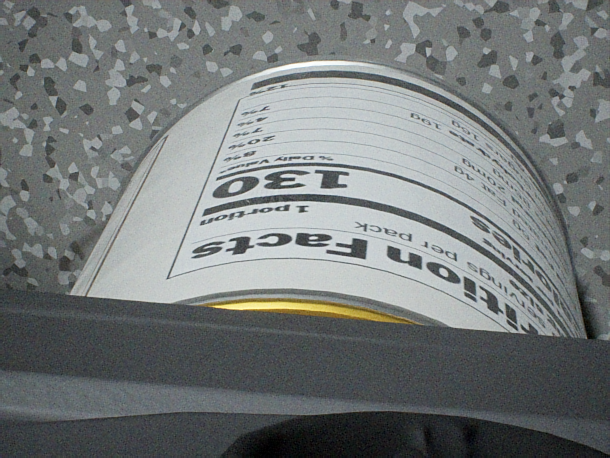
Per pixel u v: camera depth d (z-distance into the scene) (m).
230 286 0.186
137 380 0.107
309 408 0.106
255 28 0.317
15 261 0.349
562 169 0.311
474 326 0.188
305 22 0.314
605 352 0.124
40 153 0.339
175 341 0.117
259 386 0.108
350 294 0.184
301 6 0.313
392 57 0.312
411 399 0.108
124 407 0.105
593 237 0.314
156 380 0.107
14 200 0.344
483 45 0.306
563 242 0.269
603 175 0.309
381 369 0.114
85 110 0.332
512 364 0.119
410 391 0.110
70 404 0.105
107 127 0.332
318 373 0.112
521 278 0.216
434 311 0.186
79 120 0.334
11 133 0.339
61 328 0.118
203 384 0.107
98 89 0.330
